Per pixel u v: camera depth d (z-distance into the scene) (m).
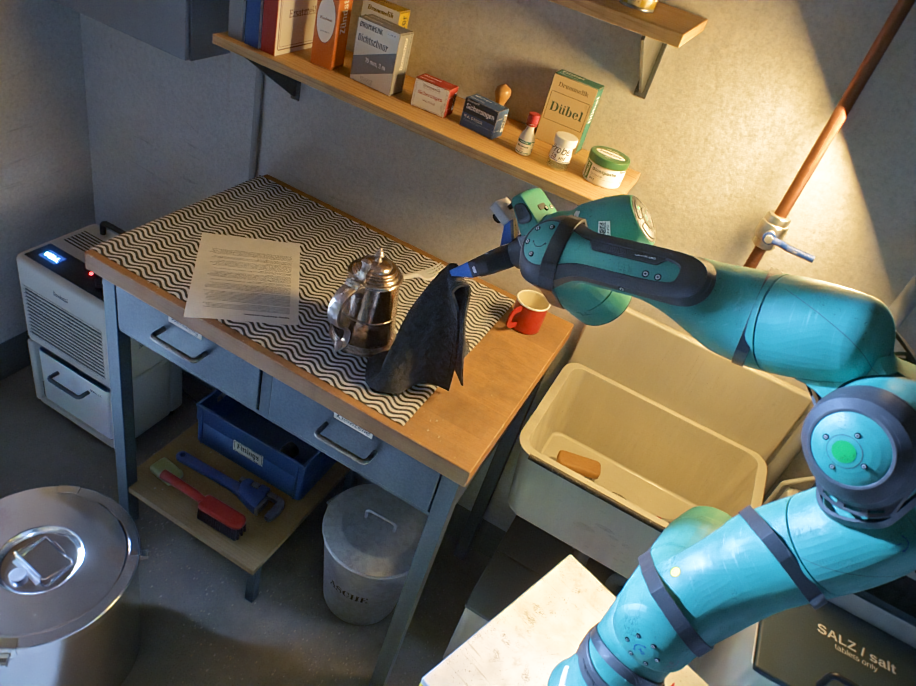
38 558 1.410
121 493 1.830
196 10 1.527
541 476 1.362
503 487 1.929
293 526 1.832
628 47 1.266
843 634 1.228
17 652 1.266
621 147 1.354
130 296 1.409
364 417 1.211
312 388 1.240
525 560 1.770
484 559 2.083
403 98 1.371
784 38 1.150
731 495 1.519
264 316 1.342
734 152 1.265
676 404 1.535
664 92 1.273
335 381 1.247
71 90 1.933
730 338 0.751
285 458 1.820
